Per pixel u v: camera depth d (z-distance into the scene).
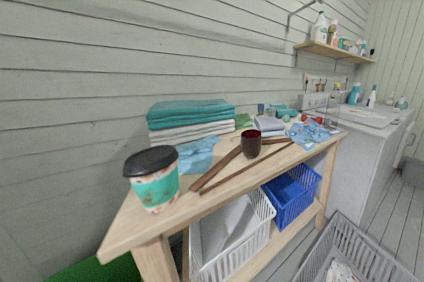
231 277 0.553
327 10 1.241
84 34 0.475
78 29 0.466
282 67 1.080
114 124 0.577
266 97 1.050
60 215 0.543
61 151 0.509
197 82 0.732
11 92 0.420
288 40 1.041
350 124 0.803
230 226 0.739
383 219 1.052
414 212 1.118
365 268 0.773
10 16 0.392
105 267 0.593
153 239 0.273
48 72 0.453
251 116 0.945
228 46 0.786
